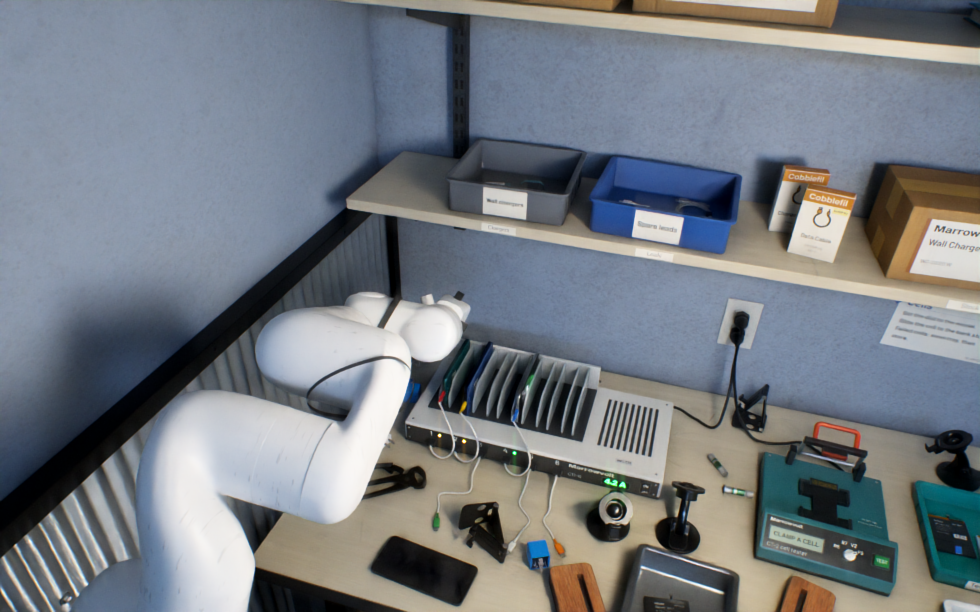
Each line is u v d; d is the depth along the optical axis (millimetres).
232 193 1016
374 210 1208
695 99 1225
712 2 915
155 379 911
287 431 559
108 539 882
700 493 1160
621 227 1119
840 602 1108
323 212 1286
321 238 1254
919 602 1113
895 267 1039
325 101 1218
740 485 1307
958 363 1356
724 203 1245
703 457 1365
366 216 1388
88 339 810
